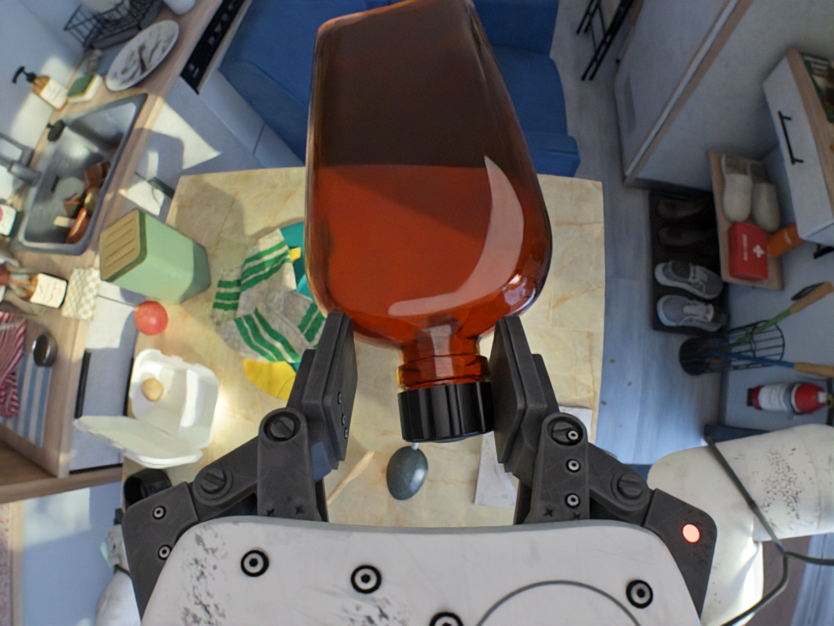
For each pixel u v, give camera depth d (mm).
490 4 1024
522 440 93
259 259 680
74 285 640
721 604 185
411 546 58
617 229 1424
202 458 646
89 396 662
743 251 910
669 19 867
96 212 673
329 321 116
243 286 656
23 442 595
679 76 855
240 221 735
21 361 638
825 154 532
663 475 248
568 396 579
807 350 793
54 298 611
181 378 685
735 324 1183
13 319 664
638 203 1431
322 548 57
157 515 70
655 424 1254
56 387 603
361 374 635
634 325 1341
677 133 1052
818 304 765
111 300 731
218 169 1022
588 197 639
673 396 1263
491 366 129
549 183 654
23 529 581
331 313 119
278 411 90
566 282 615
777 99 664
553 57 1639
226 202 752
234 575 51
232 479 79
